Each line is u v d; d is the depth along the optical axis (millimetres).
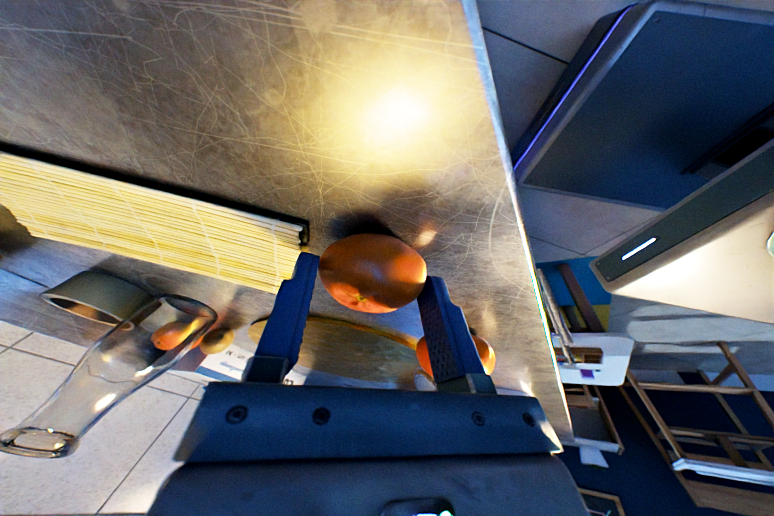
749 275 324
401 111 102
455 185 123
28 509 346
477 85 90
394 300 134
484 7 612
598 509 1482
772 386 1598
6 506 333
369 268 125
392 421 74
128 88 116
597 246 1104
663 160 600
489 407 87
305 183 139
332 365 415
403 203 137
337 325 274
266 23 88
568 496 73
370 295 133
